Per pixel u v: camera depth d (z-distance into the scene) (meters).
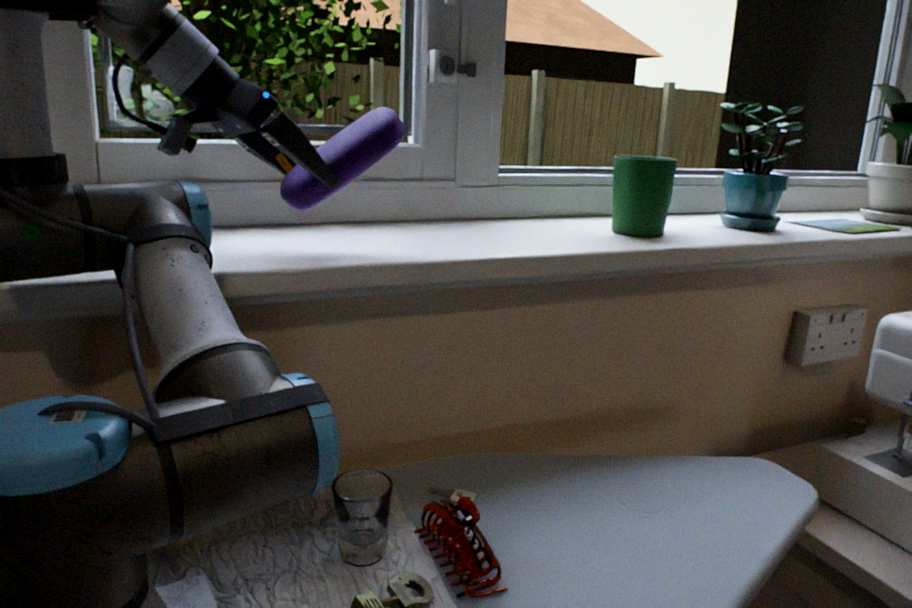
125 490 0.368
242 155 0.866
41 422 0.369
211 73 0.624
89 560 0.360
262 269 0.655
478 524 0.655
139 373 0.413
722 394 1.046
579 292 0.874
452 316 0.804
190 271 0.512
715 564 0.605
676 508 0.695
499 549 0.618
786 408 1.125
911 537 0.826
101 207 0.519
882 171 1.182
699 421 1.040
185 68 0.608
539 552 0.615
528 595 0.558
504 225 0.983
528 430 0.901
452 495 0.700
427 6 0.914
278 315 0.715
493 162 1.021
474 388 0.846
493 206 1.034
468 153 0.993
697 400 1.025
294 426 0.437
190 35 0.608
